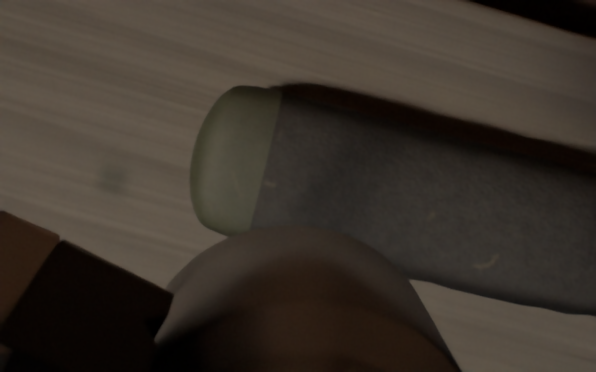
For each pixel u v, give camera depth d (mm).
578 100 197
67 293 58
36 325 54
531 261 173
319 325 63
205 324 64
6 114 189
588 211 174
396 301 70
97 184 191
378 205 170
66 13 189
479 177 172
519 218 172
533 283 174
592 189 176
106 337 56
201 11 191
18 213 191
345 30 193
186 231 193
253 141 167
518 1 276
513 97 196
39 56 189
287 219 169
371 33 194
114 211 192
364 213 170
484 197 171
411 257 173
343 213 170
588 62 197
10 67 189
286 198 168
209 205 170
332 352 62
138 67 191
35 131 190
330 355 62
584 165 198
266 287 67
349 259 76
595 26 281
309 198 169
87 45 190
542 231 172
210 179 168
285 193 168
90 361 54
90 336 56
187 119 192
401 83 195
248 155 167
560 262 173
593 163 199
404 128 175
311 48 193
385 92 194
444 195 171
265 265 72
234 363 62
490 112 196
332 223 170
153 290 64
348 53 193
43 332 54
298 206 169
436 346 66
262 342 62
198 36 191
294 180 168
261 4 192
